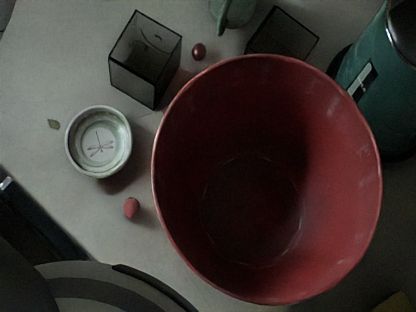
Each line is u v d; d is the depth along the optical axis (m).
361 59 0.845
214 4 0.963
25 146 0.912
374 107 0.855
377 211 0.771
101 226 0.888
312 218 0.900
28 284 0.389
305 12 1.021
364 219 0.797
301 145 0.908
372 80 0.829
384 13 0.792
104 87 0.951
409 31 0.766
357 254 0.761
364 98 0.861
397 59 0.776
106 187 0.905
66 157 0.913
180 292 0.870
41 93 0.939
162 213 0.755
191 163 0.887
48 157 0.911
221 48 0.988
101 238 0.883
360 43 0.857
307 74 0.830
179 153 0.853
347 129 0.837
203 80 0.813
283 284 0.832
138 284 0.425
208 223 0.897
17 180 0.898
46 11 0.980
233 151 0.926
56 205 0.891
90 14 0.985
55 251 1.597
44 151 0.913
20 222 1.787
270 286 0.834
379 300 0.892
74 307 0.390
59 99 0.939
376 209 0.775
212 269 0.834
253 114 0.899
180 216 0.852
